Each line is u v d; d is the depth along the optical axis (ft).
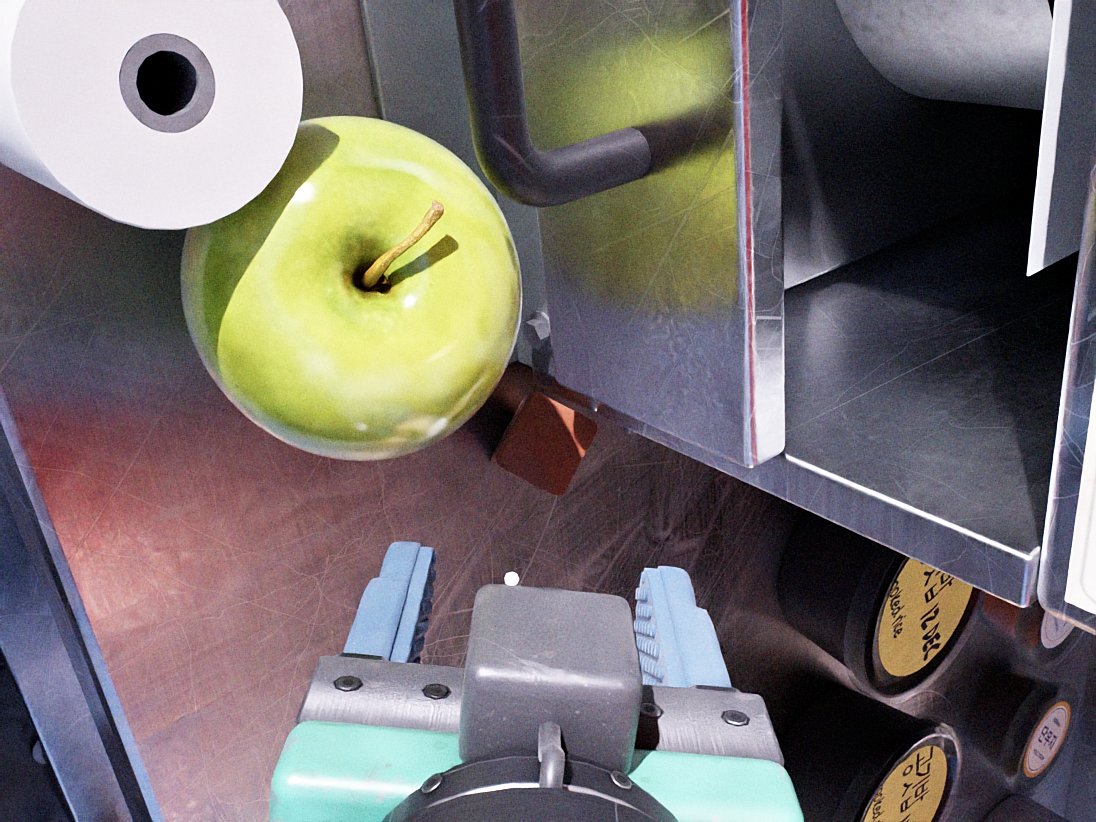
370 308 0.764
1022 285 1.159
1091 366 0.649
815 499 0.879
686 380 0.868
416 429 0.797
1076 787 2.691
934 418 0.921
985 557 0.764
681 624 0.739
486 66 0.700
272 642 1.067
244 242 0.742
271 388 0.760
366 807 0.504
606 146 0.785
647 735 0.568
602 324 0.929
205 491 0.972
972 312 1.109
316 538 1.062
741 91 0.718
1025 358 1.004
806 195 1.126
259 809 1.120
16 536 2.881
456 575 1.193
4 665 3.778
